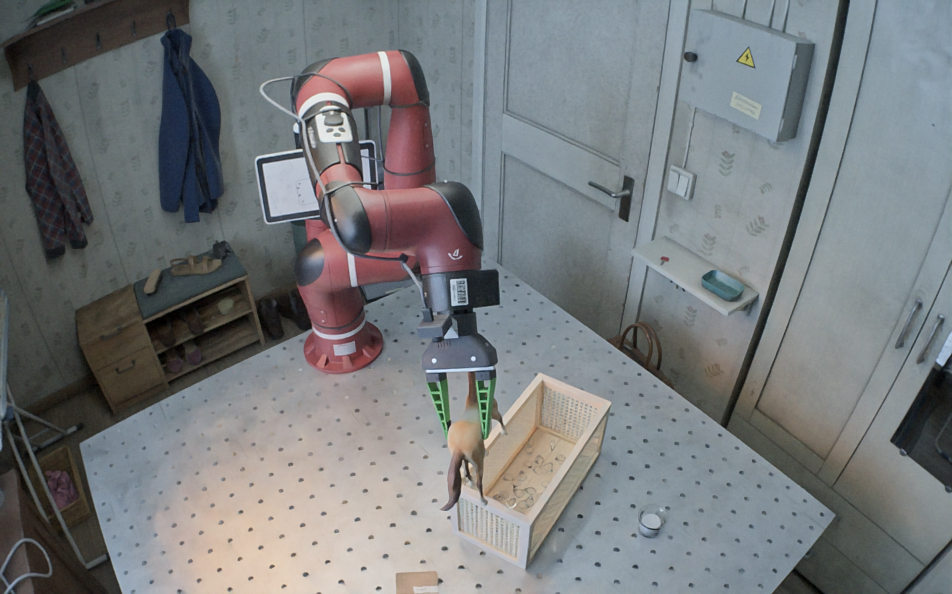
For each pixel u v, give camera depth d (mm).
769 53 1184
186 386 2563
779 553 1139
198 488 1184
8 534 978
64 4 1380
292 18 2241
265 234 2811
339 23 2403
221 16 2019
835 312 1487
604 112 1835
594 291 2254
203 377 2614
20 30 1400
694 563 1126
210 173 2279
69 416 2348
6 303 1622
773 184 1456
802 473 1779
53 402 2369
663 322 2010
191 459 1252
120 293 2353
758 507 1228
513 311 1689
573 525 1189
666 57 1522
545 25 1849
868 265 1349
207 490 1183
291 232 2908
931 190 1121
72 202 1914
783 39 1136
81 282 2227
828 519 1200
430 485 1246
